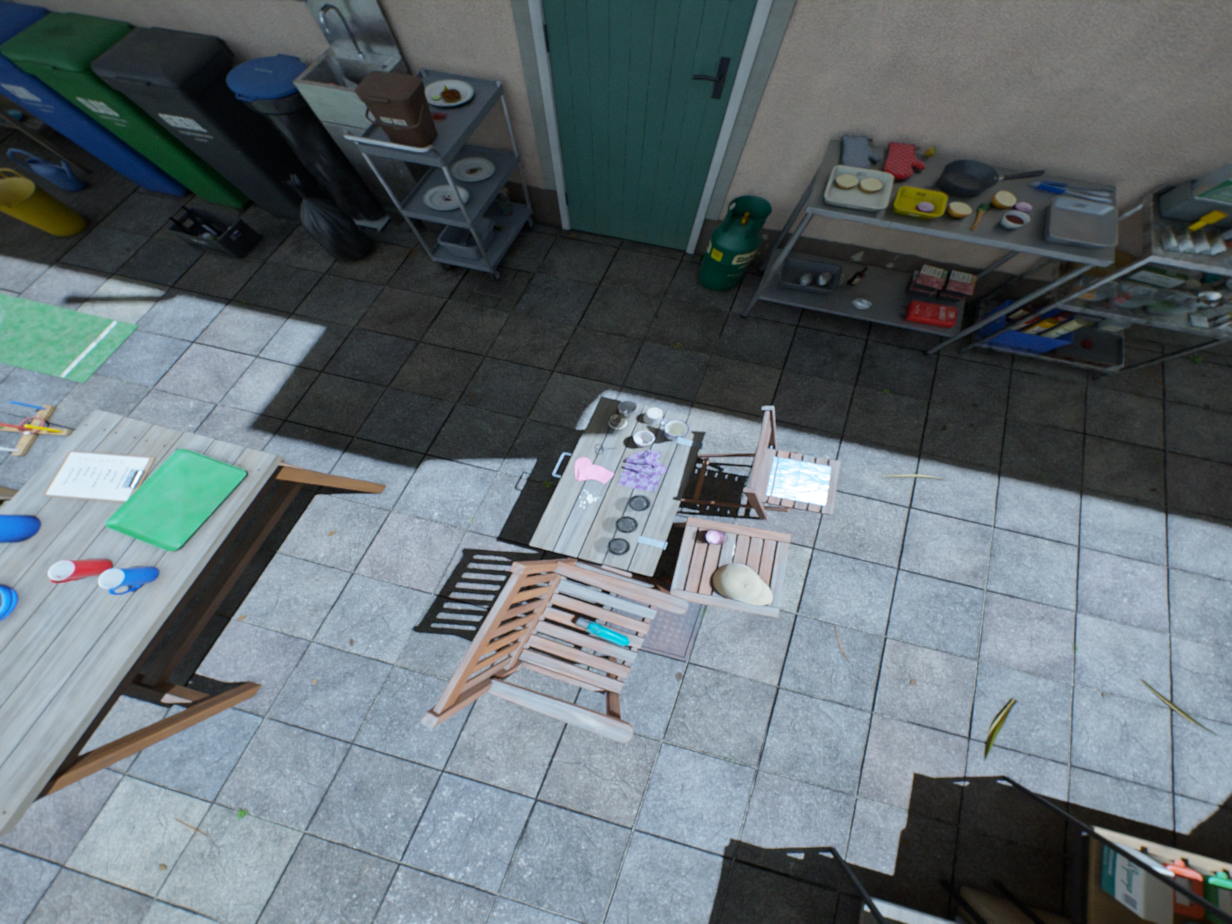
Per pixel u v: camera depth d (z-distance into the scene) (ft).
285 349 7.600
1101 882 4.336
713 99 5.449
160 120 6.546
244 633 6.007
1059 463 6.917
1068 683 5.838
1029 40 4.178
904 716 5.688
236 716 5.664
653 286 8.105
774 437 5.051
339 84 6.128
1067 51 4.189
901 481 6.809
